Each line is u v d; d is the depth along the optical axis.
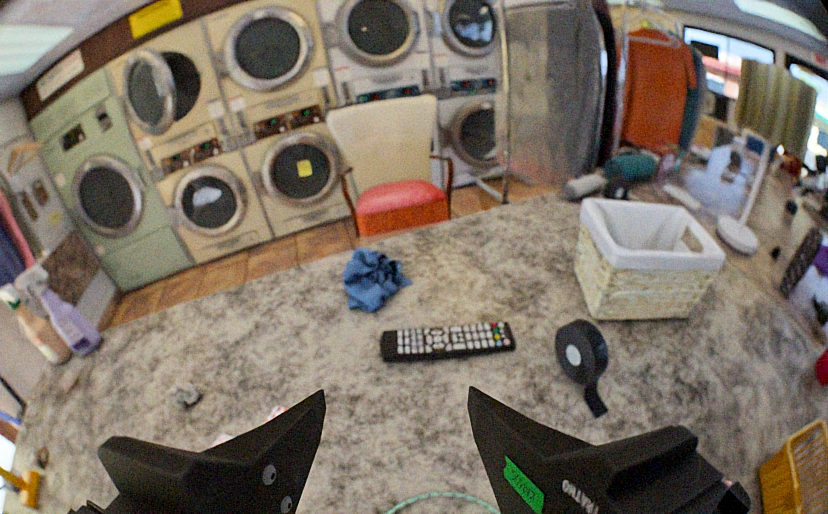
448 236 0.642
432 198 1.769
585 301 0.434
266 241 2.591
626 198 0.627
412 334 0.428
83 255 1.797
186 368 0.456
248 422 0.368
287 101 1.903
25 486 0.190
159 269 2.342
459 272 0.547
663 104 0.964
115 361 0.483
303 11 1.576
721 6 0.828
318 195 2.413
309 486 0.291
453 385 0.375
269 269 2.239
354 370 0.420
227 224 2.309
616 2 2.317
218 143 1.955
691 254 0.274
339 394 0.391
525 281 0.498
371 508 0.264
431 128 1.918
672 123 0.954
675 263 0.287
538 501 0.053
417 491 0.273
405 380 0.394
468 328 0.422
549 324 0.417
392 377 0.401
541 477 0.055
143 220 2.061
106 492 0.255
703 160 0.823
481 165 2.520
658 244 0.407
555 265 0.515
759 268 0.346
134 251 2.158
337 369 0.425
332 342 0.467
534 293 0.473
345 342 0.463
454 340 0.408
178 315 0.576
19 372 0.901
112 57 1.255
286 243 2.499
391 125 1.974
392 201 1.779
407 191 1.836
